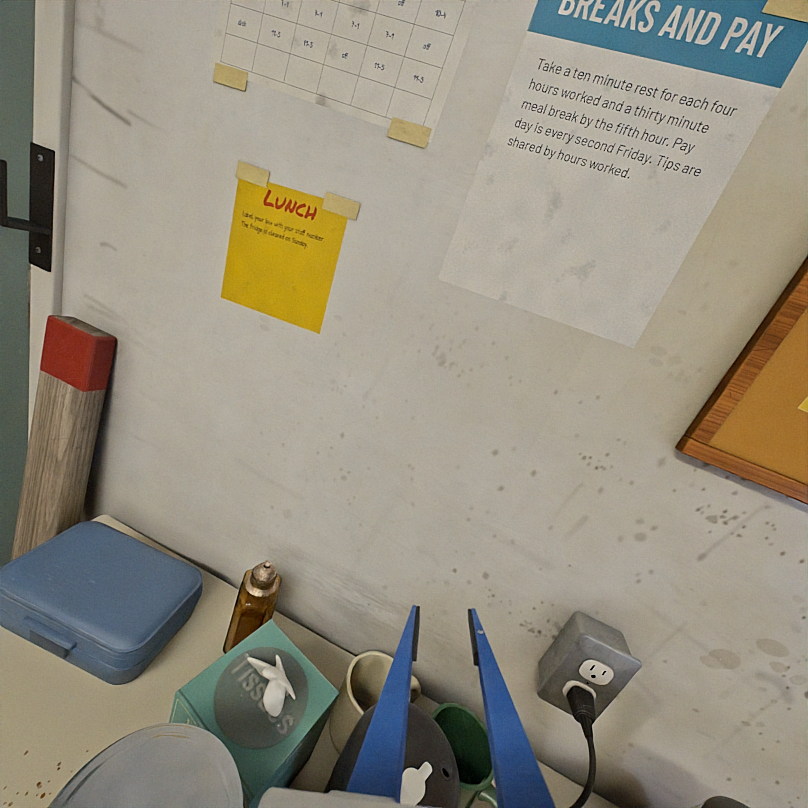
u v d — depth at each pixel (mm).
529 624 486
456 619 515
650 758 486
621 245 358
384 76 377
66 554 477
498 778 104
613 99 333
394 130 386
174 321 521
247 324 491
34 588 429
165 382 552
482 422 438
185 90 437
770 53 299
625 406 392
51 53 457
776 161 315
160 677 456
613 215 354
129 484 627
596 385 395
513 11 338
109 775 229
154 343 540
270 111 417
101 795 221
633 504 414
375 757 109
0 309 612
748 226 330
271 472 540
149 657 444
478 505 465
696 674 442
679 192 336
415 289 421
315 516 538
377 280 430
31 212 520
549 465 429
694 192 333
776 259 330
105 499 653
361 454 492
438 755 345
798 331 329
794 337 331
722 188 328
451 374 434
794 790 444
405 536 505
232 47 410
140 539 620
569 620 466
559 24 330
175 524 621
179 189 470
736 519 390
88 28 451
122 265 522
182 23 419
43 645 421
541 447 426
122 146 477
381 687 493
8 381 650
